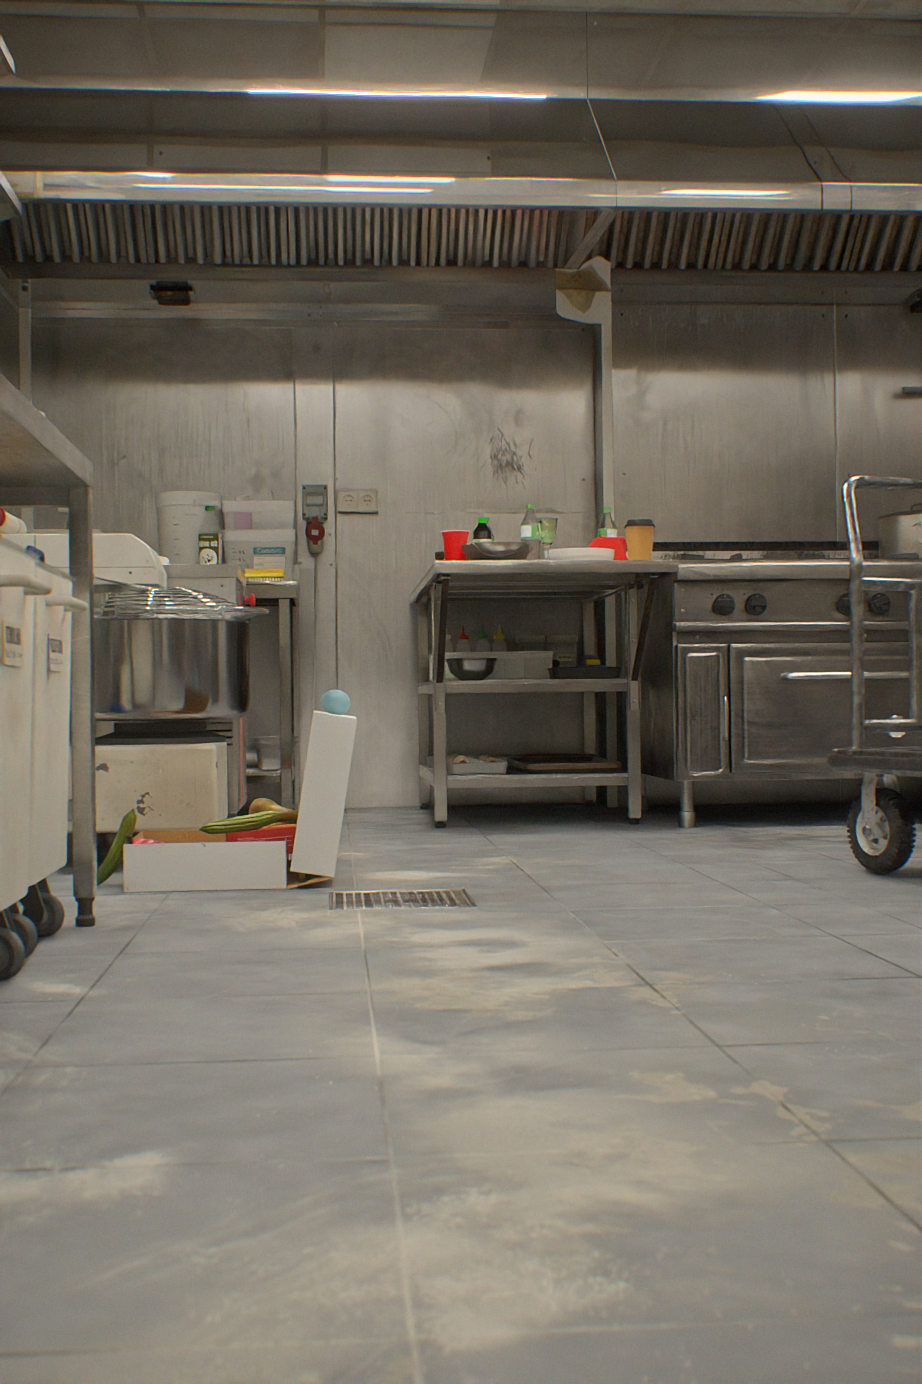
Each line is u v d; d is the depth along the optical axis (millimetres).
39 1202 1332
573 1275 1149
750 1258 1179
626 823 5207
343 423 6053
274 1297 1113
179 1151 1477
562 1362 999
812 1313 1073
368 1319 1072
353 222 5525
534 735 6112
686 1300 1099
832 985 2276
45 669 2632
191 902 3302
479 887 3500
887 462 6047
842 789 6029
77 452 2810
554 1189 1350
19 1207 1319
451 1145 1487
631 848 4353
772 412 6010
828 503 6027
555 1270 1159
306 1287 1132
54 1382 979
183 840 3854
